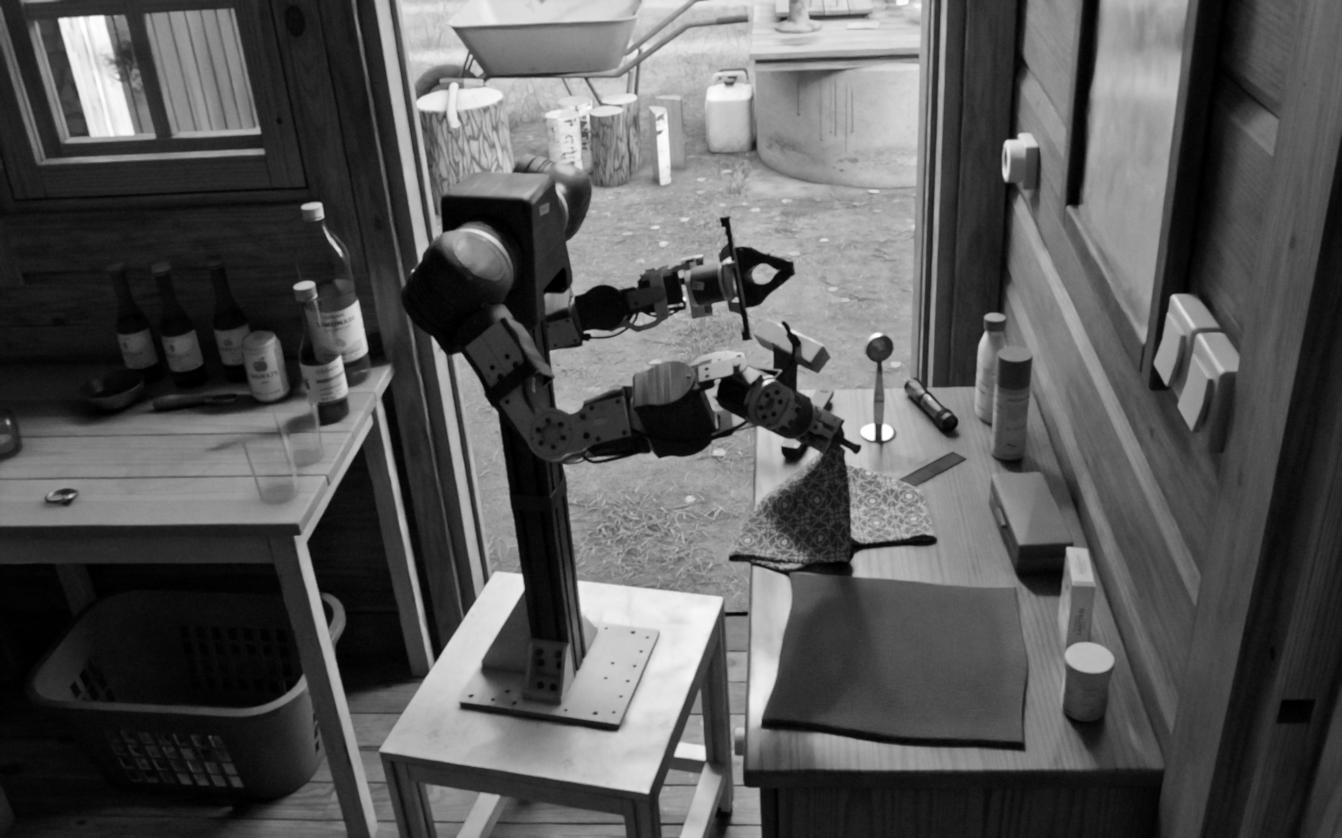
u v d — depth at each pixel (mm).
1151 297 1211
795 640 1441
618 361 3940
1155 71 1221
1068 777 1250
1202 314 1103
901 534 1608
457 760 1799
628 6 5958
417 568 2648
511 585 2157
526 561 1831
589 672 1935
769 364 3872
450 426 2491
